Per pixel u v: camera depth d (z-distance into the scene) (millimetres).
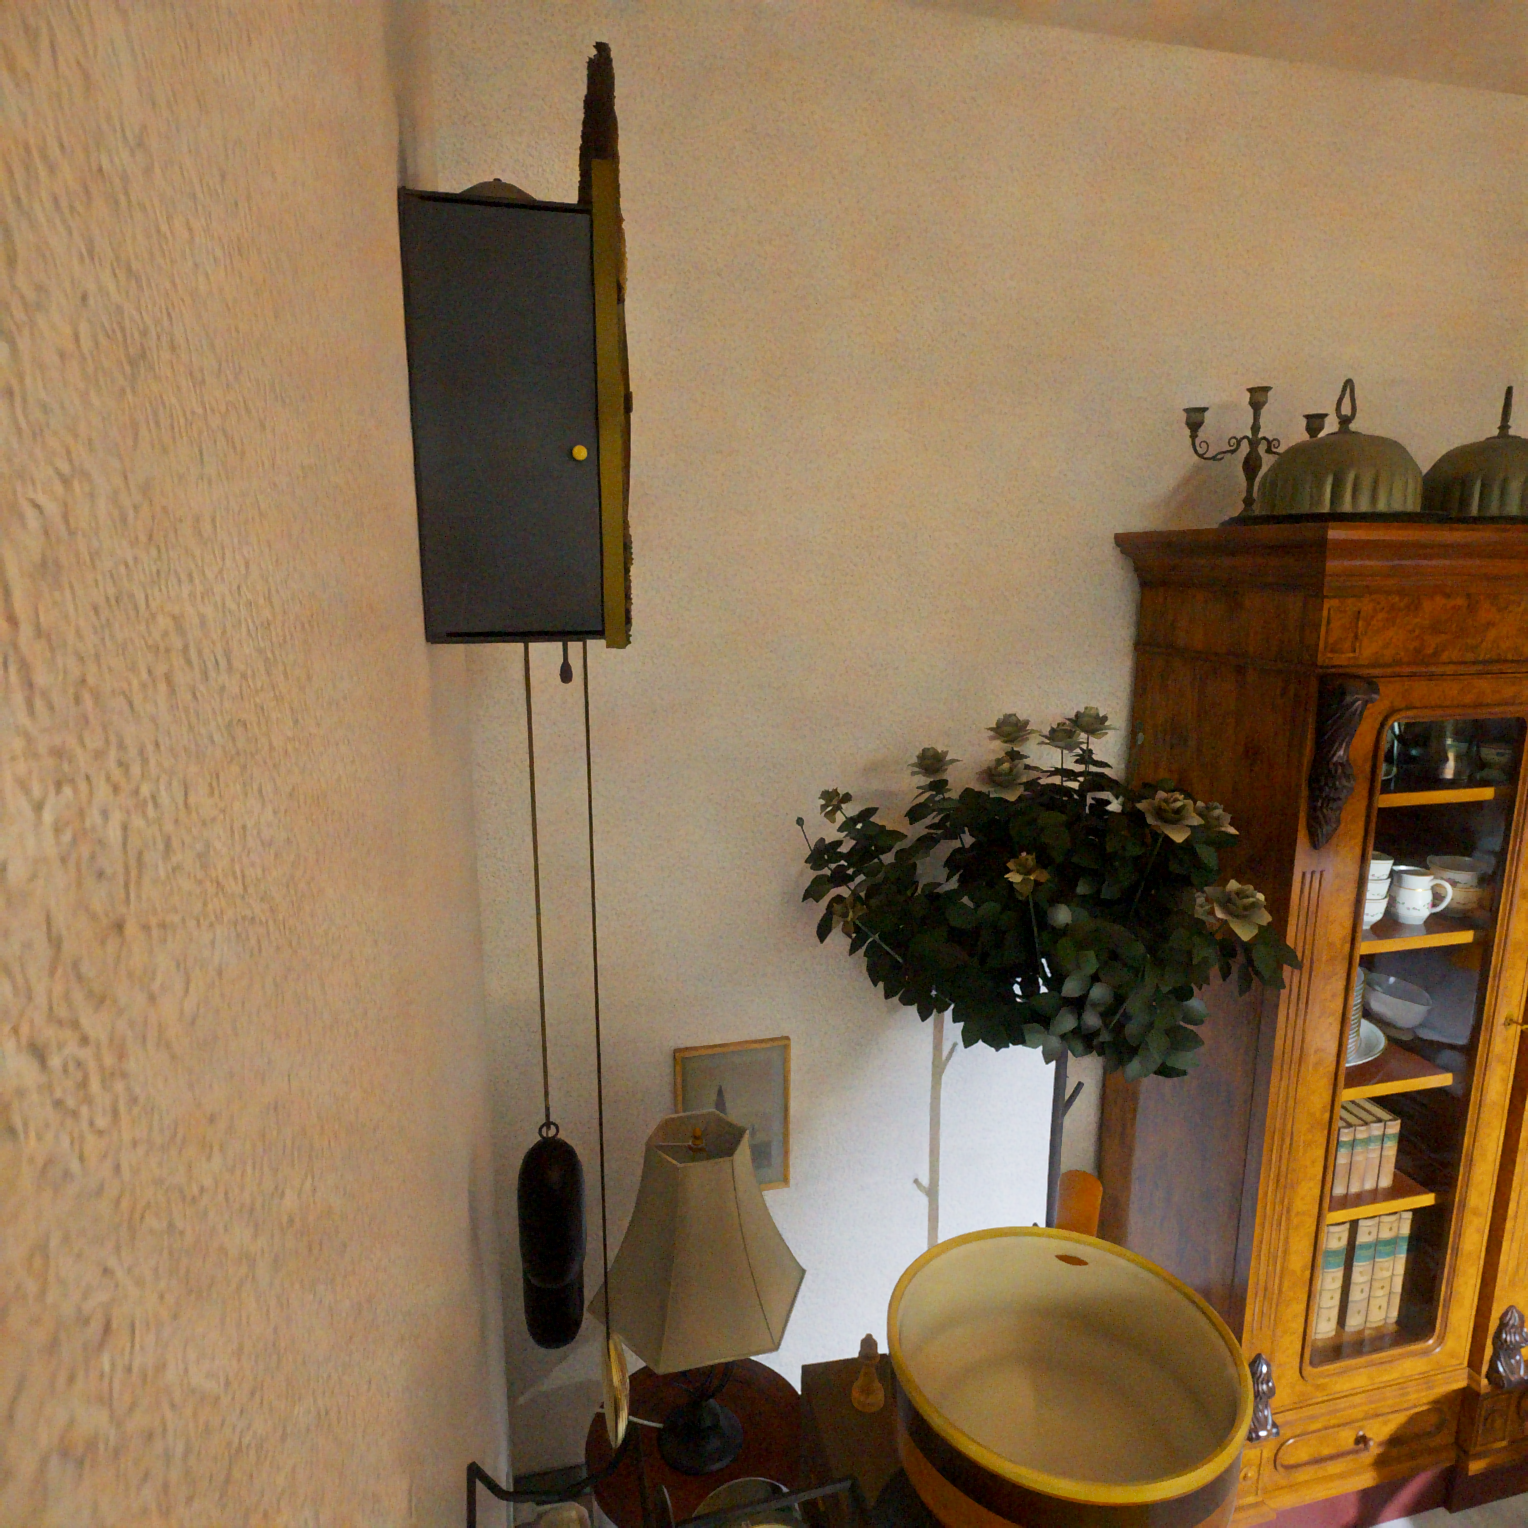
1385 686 1559
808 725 1815
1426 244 1939
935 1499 630
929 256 1708
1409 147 1891
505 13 1487
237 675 241
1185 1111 1853
